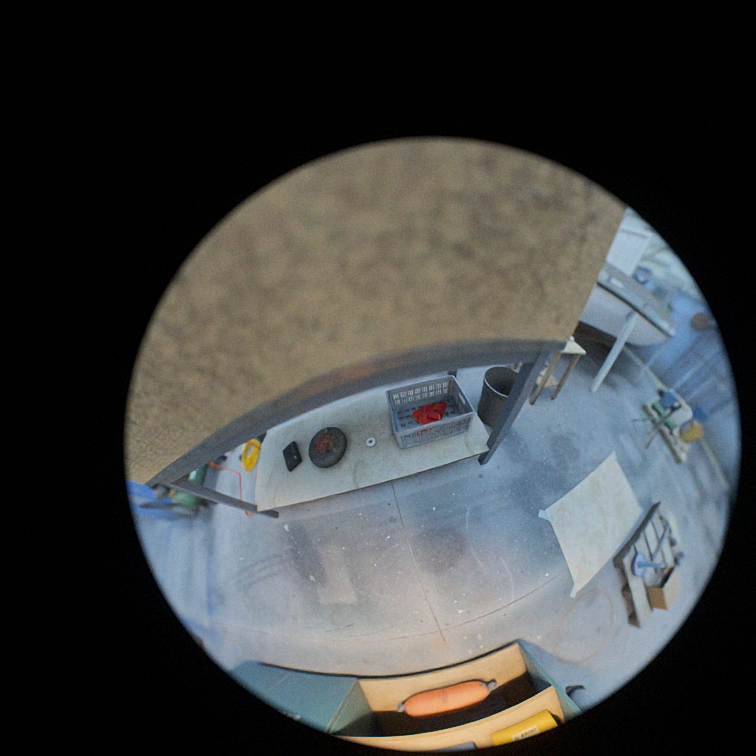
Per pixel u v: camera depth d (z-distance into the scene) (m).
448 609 0.704
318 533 0.905
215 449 0.268
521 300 0.228
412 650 0.557
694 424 0.843
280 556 0.787
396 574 0.814
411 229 0.109
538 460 1.140
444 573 0.819
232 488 0.994
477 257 0.155
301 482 0.845
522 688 0.309
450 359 0.362
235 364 0.151
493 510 0.991
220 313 0.086
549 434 1.244
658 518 0.675
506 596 0.721
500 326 0.278
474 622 0.651
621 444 1.185
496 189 0.065
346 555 0.853
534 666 0.309
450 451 0.936
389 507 1.011
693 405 1.259
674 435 1.050
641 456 1.102
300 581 0.724
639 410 1.455
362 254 0.122
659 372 2.058
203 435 0.195
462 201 0.081
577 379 1.631
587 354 2.028
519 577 0.773
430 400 1.091
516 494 1.032
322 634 0.552
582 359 1.909
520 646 0.460
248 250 0.055
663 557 0.509
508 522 0.950
